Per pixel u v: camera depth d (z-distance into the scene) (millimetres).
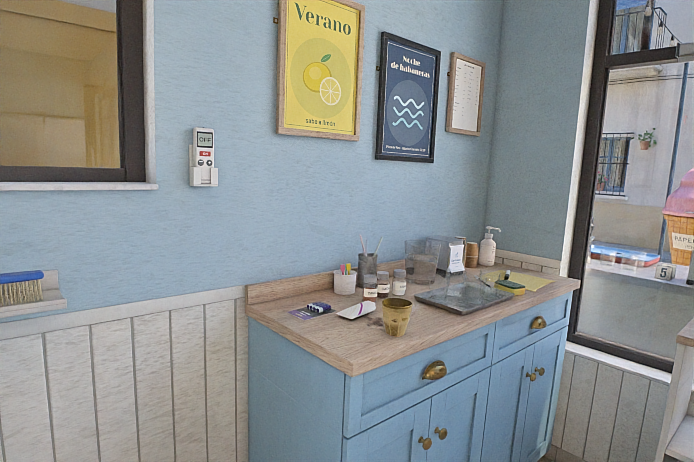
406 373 1112
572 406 1880
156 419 1171
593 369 1803
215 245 1219
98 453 1081
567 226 1871
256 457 1347
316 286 1454
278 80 1261
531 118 1939
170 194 1115
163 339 1154
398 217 1719
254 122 1244
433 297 1399
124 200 1043
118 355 1081
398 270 1453
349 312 1207
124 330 1083
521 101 1968
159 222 1107
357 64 1448
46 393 984
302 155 1371
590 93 1831
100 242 1021
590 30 1752
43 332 964
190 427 1243
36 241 934
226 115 1184
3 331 910
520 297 1488
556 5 1814
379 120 1550
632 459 1705
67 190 959
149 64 1068
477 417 1392
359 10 1419
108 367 1069
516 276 1793
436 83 1725
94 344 1040
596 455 1813
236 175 1231
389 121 1593
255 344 1293
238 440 1361
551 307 1683
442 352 1209
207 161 1138
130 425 1126
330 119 1411
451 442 1320
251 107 1230
